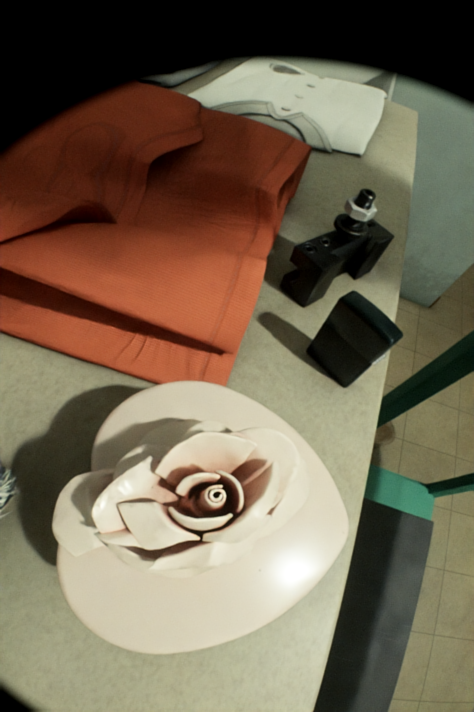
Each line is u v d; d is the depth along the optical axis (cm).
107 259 16.1
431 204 112.9
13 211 13.8
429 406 136.8
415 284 148.3
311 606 16.4
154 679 13.7
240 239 23.6
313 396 20.9
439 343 151.7
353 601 72.2
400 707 92.2
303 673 15.1
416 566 78.1
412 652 99.6
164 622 9.6
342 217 20.3
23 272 14.4
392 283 26.4
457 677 98.9
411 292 153.1
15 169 20.5
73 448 16.7
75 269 15.3
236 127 22.3
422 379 51.6
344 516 12.2
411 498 95.6
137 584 9.7
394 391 60.2
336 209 28.7
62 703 12.3
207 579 10.1
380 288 25.9
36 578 14.2
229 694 14.1
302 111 34.4
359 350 18.4
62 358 18.3
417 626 103.1
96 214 18.3
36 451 16.2
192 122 22.1
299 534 11.3
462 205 109.8
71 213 17.2
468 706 95.5
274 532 11.1
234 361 20.6
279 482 9.8
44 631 13.4
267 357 21.2
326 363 21.2
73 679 12.9
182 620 9.7
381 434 126.8
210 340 18.1
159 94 21.1
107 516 7.9
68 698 12.5
